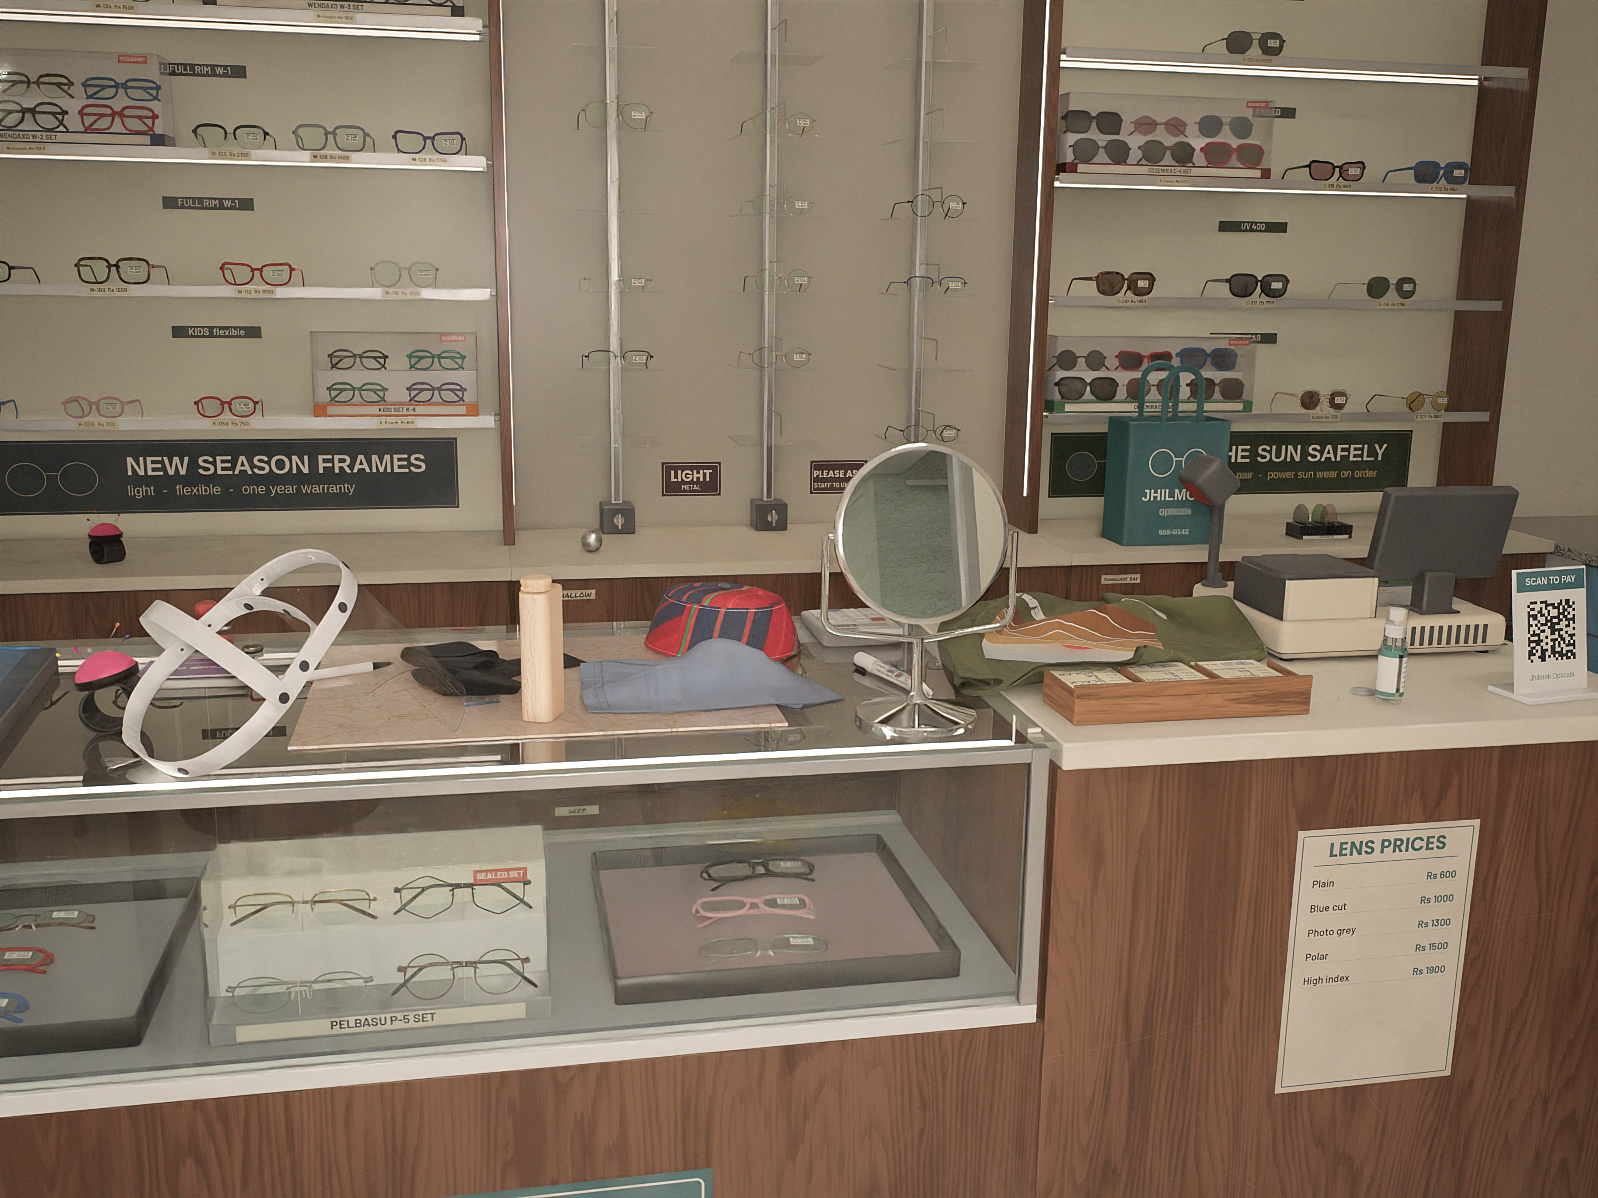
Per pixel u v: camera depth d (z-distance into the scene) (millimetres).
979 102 3251
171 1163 1379
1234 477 1846
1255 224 3440
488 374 3162
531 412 3197
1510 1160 1701
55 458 3024
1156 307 3434
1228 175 3242
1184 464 3152
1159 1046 1572
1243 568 1851
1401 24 3410
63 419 2849
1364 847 1571
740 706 1545
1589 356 3712
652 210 3159
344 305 3075
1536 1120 1697
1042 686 1658
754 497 3336
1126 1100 1578
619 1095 1457
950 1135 1543
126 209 2954
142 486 3069
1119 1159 1592
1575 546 3363
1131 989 1550
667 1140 1478
